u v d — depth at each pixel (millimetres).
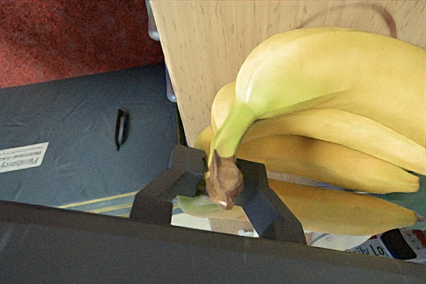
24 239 62
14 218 65
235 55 146
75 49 960
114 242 69
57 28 898
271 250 83
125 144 757
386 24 148
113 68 1040
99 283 61
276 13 132
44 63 979
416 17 149
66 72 1019
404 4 141
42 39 917
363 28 148
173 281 67
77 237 66
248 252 80
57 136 802
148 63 1051
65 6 855
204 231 81
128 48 991
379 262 95
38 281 58
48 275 59
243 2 126
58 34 913
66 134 805
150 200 90
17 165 734
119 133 790
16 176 708
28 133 822
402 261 101
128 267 66
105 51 984
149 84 950
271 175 246
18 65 969
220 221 299
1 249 60
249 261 78
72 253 64
